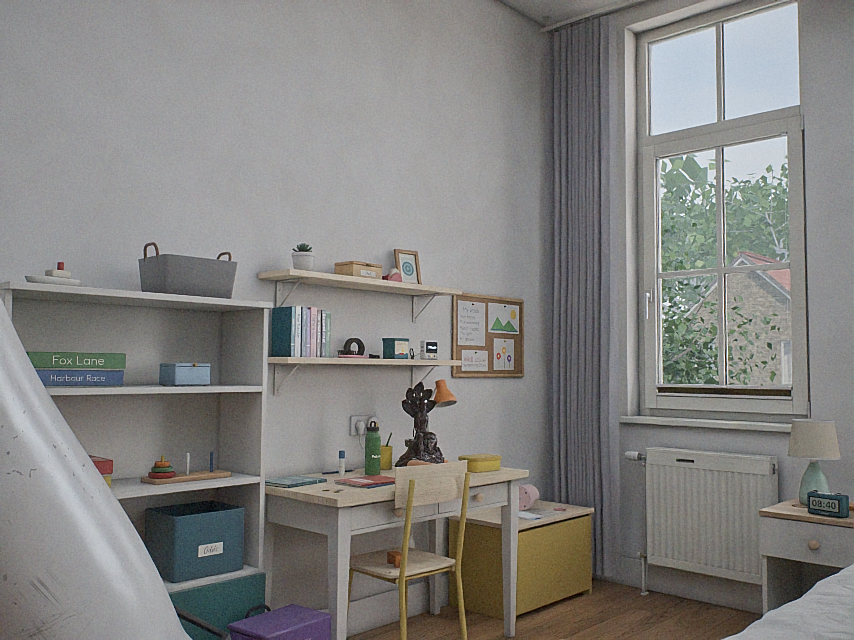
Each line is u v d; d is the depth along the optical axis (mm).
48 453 310
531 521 3531
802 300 3633
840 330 3421
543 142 4419
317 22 3243
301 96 3167
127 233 2609
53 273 2243
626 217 4165
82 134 2511
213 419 2780
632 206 4218
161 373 2512
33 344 2345
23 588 294
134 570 342
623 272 4157
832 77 3499
